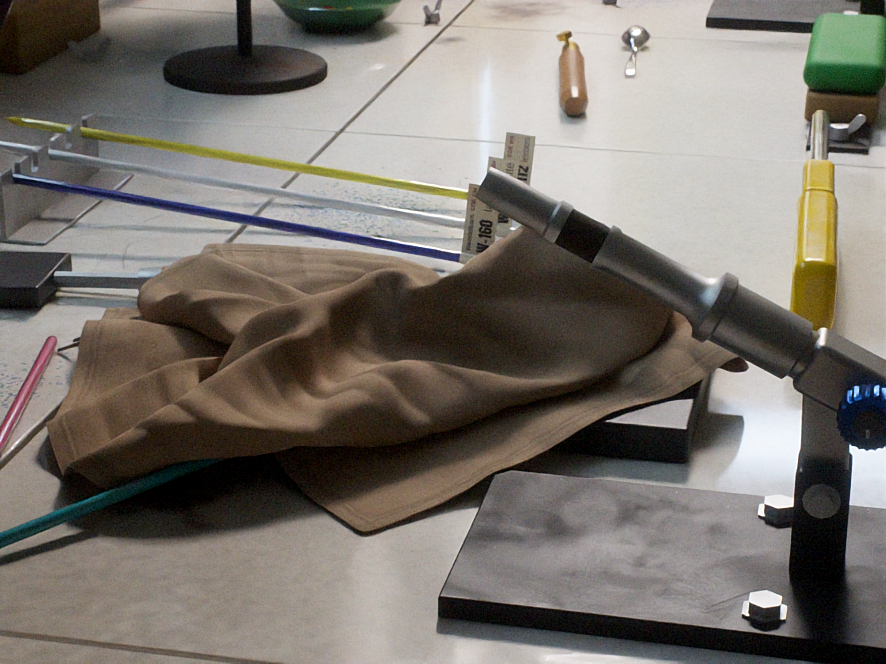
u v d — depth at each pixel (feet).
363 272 2.932
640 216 3.419
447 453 2.456
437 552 2.254
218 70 4.226
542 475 2.386
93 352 2.726
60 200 3.456
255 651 2.048
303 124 3.960
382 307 2.651
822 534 2.124
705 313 2.065
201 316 2.718
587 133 3.914
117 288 3.013
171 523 2.317
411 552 2.254
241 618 2.111
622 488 2.354
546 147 3.818
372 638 2.074
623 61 4.479
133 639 2.069
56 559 2.233
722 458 2.497
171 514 2.339
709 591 2.121
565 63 4.245
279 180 3.601
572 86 4.034
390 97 4.165
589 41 4.664
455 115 4.034
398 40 4.659
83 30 4.622
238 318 2.681
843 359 2.057
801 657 2.037
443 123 3.975
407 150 3.791
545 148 3.812
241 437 2.362
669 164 3.716
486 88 4.242
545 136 3.891
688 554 2.199
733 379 2.739
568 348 2.576
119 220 3.376
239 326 2.663
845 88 3.922
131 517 2.331
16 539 2.241
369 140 3.855
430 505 2.347
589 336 2.598
